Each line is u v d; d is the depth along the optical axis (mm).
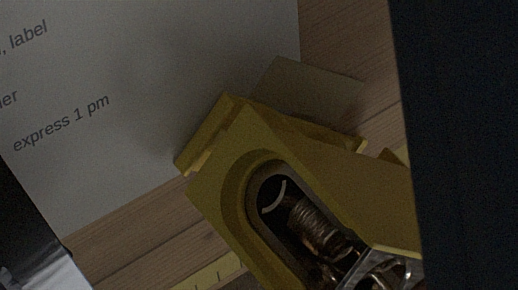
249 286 2291
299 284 463
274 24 480
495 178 74
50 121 448
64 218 480
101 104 456
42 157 456
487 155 76
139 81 459
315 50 501
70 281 448
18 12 413
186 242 527
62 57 434
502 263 71
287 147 464
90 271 506
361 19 505
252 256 467
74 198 476
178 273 536
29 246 430
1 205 414
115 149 473
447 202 77
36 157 454
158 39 453
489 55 79
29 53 425
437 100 82
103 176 478
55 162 460
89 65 442
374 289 490
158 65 460
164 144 485
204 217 480
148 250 517
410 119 83
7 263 429
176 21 452
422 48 85
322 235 472
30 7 414
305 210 477
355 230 442
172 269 533
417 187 79
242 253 468
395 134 562
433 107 81
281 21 481
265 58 488
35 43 424
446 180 78
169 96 472
